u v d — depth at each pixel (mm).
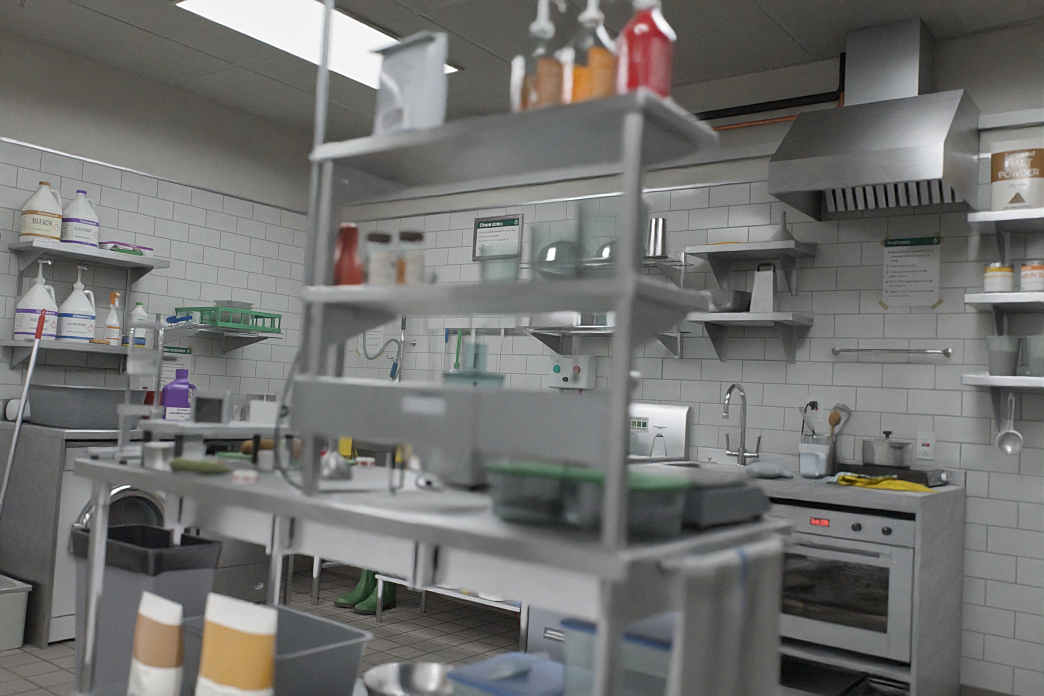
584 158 1897
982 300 3317
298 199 5585
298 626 2848
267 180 5400
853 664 3093
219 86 4841
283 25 3929
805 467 3488
